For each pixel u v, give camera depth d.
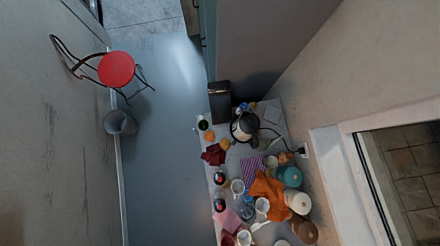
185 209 1.888
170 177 1.943
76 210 1.271
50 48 1.305
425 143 2.012
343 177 0.813
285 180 0.936
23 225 0.949
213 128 1.124
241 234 1.014
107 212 1.594
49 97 1.217
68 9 1.578
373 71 0.519
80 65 1.447
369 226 0.779
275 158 0.993
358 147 0.801
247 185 1.065
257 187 1.009
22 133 1.014
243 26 0.581
